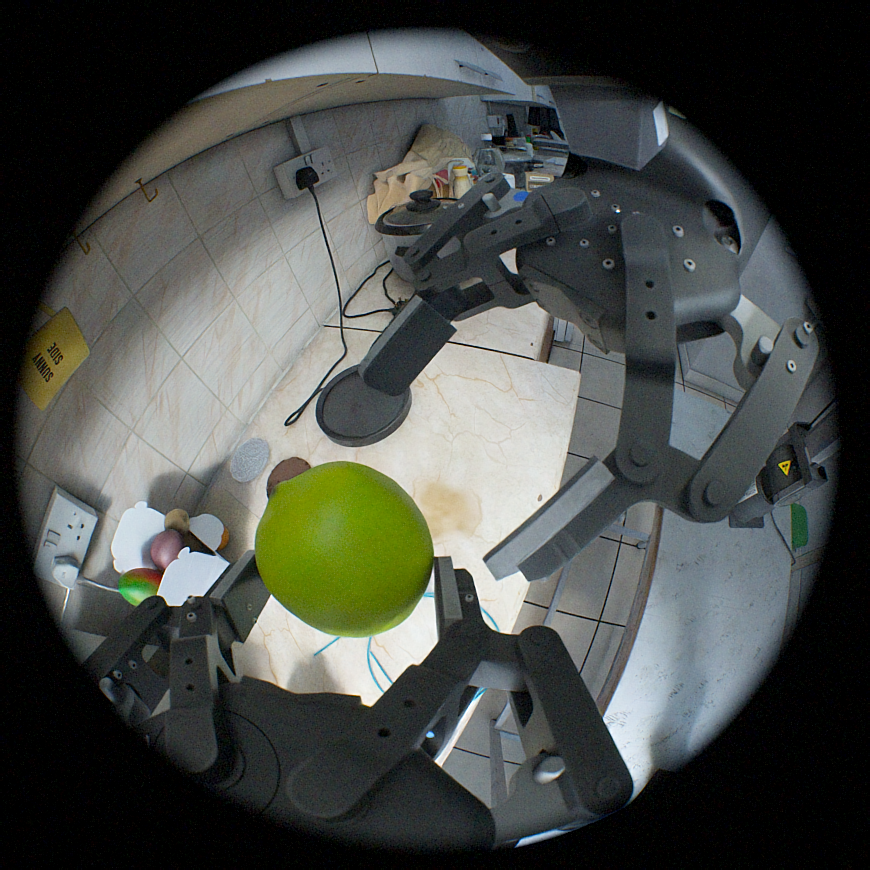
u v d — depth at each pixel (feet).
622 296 0.209
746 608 0.809
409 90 1.320
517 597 1.217
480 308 0.378
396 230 1.874
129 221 0.726
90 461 0.926
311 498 0.314
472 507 1.463
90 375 0.849
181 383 1.420
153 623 0.197
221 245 1.325
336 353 2.189
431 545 0.378
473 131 3.455
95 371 0.873
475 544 1.371
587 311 0.230
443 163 2.299
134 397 1.142
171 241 1.018
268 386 2.087
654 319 0.174
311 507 0.307
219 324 1.545
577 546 0.211
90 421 0.900
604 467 0.200
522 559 0.223
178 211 0.957
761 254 1.985
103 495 1.020
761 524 0.975
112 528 1.080
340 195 1.983
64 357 0.516
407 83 1.003
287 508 0.314
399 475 1.611
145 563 1.104
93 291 0.718
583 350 5.470
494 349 1.955
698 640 0.841
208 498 1.739
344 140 1.683
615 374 5.074
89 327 0.768
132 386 1.115
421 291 0.350
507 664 0.222
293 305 2.055
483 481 1.520
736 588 0.889
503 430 1.644
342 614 0.292
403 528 0.334
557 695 0.166
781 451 0.742
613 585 3.400
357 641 1.212
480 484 1.515
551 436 1.578
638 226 0.178
